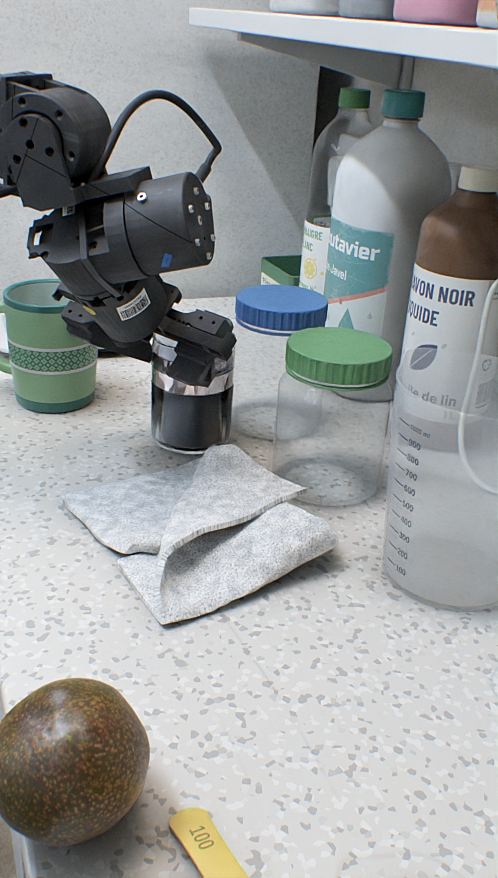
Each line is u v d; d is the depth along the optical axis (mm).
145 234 568
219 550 619
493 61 518
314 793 457
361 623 586
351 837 434
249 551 617
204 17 999
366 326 881
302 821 441
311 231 994
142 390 915
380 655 558
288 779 464
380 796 458
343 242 872
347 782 465
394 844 432
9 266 1132
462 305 761
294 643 564
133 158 1126
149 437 817
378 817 446
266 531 627
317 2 935
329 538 625
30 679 520
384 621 590
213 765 470
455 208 750
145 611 585
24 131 550
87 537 660
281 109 1163
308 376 680
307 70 1153
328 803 452
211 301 1202
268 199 1212
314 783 463
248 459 711
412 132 836
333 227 888
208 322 671
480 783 469
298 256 1210
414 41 595
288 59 1138
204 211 600
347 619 589
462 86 971
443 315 770
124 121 594
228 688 523
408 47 603
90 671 529
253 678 532
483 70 933
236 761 473
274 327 779
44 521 677
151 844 423
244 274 1248
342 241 873
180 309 1163
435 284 765
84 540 656
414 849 430
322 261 995
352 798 455
